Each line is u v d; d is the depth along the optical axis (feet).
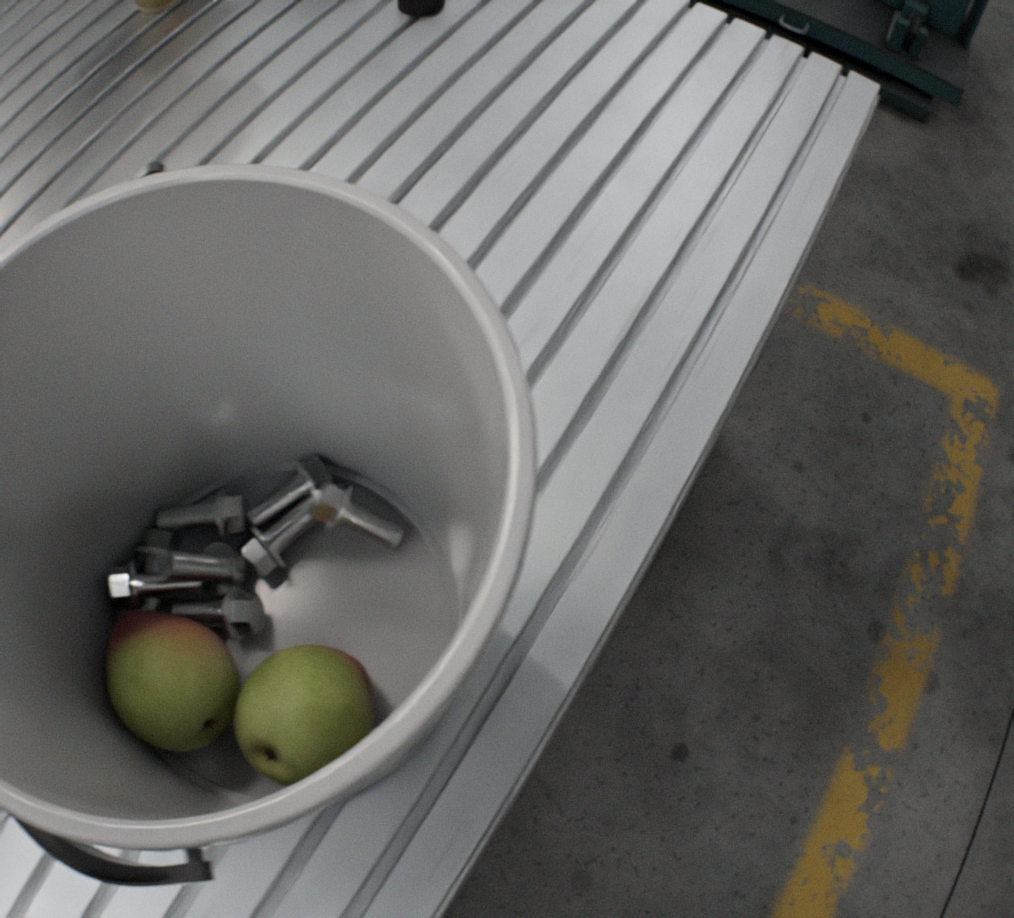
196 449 1.684
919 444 4.764
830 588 4.381
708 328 2.075
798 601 4.349
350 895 1.479
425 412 1.416
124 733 1.461
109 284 1.262
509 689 1.659
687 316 2.040
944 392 4.926
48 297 1.198
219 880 1.477
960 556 4.467
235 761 1.565
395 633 1.685
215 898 1.461
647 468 1.866
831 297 5.194
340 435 1.696
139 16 2.582
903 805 3.882
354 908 1.503
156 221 1.205
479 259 2.146
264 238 1.258
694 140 2.361
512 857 3.791
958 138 5.993
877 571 4.424
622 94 2.381
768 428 4.777
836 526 4.532
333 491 1.665
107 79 2.424
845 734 4.048
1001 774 3.928
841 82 2.534
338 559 1.747
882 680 4.167
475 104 2.343
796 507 4.575
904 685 4.154
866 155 5.797
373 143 2.267
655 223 2.163
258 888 1.475
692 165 2.262
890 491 4.629
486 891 3.718
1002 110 6.245
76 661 1.437
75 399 1.369
